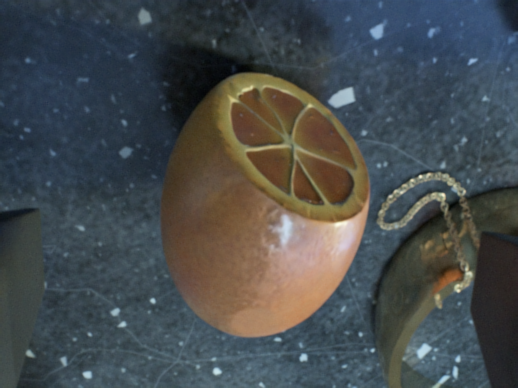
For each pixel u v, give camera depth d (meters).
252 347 0.169
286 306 0.111
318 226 0.105
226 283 0.108
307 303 0.112
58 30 0.116
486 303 0.099
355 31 0.123
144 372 0.170
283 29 0.121
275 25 0.120
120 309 0.156
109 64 0.121
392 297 0.153
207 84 0.126
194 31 0.119
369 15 0.121
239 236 0.105
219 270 0.108
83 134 0.128
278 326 0.115
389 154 0.140
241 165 0.104
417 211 0.150
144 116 0.128
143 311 0.158
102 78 0.122
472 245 0.142
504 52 0.129
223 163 0.105
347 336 0.171
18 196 0.135
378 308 0.160
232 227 0.105
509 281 0.091
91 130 0.128
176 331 0.163
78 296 0.152
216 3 0.117
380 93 0.131
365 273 0.159
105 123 0.128
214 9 0.117
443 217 0.149
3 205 0.136
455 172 0.145
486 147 0.142
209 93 0.114
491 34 0.127
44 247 0.143
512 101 0.136
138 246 0.146
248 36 0.121
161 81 0.124
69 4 0.114
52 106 0.124
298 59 0.125
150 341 0.164
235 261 0.106
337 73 0.127
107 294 0.153
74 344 0.161
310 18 0.120
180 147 0.112
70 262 0.146
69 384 0.169
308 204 0.106
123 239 0.144
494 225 0.143
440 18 0.123
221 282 0.108
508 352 0.091
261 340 0.168
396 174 0.143
